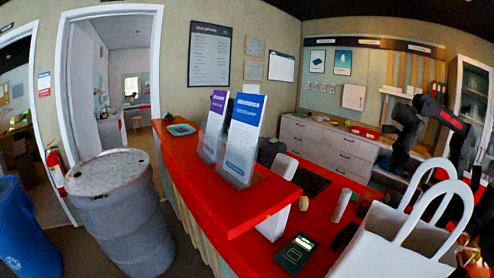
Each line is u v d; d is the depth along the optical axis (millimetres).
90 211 509
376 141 1452
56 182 686
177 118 1028
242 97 396
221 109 464
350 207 559
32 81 418
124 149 1016
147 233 784
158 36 1129
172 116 959
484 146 417
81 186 555
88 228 561
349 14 1558
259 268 340
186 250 1153
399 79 1345
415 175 177
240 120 399
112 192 573
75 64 854
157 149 1519
